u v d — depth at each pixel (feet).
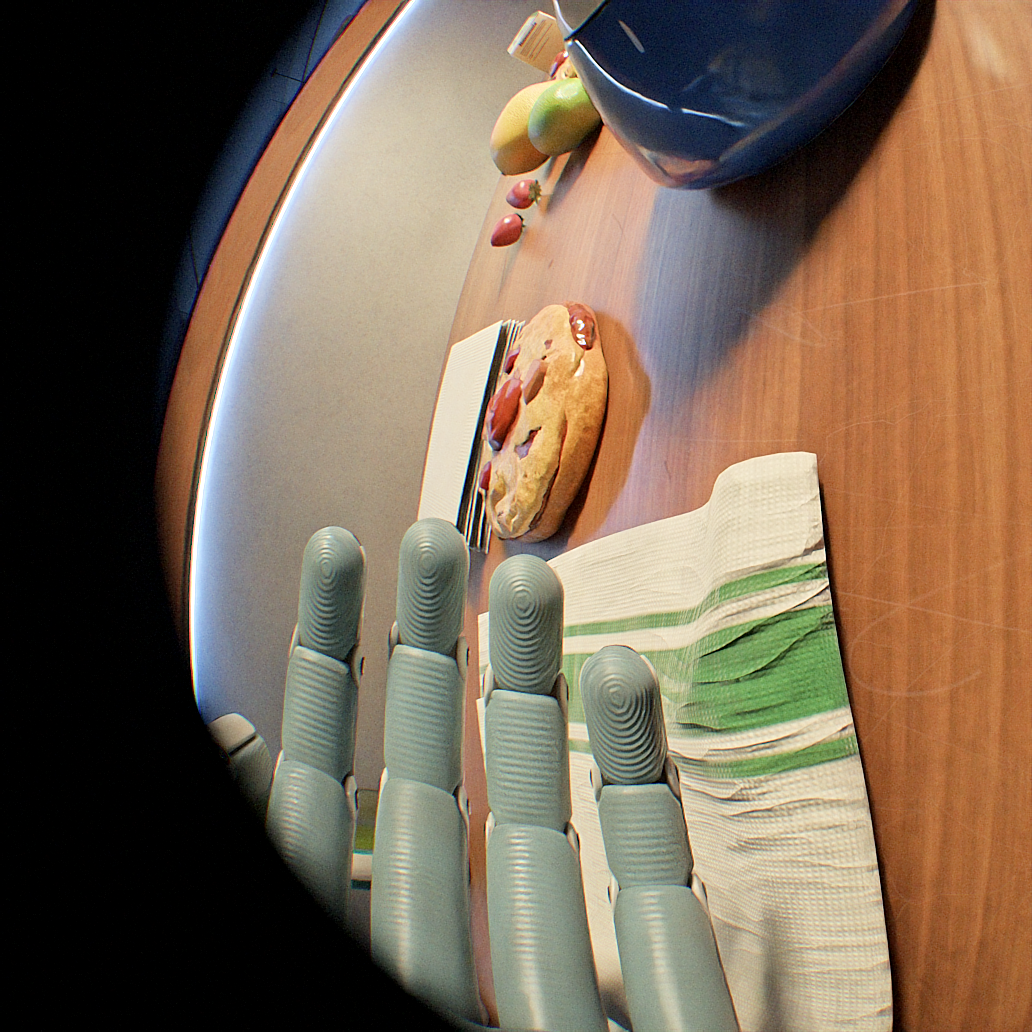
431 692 0.277
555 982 0.176
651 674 0.282
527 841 0.246
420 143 1.613
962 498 0.414
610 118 0.597
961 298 0.449
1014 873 0.320
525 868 0.230
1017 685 0.358
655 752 0.274
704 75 0.512
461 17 1.701
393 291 1.544
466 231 1.765
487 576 0.978
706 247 0.698
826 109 0.559
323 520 1.290
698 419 0.626
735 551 0.456
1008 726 0.354
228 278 1.010
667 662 0.513
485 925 0.872
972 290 0.444
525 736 0.279
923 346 0.463
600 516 0.722
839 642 0.453
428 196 1.648
